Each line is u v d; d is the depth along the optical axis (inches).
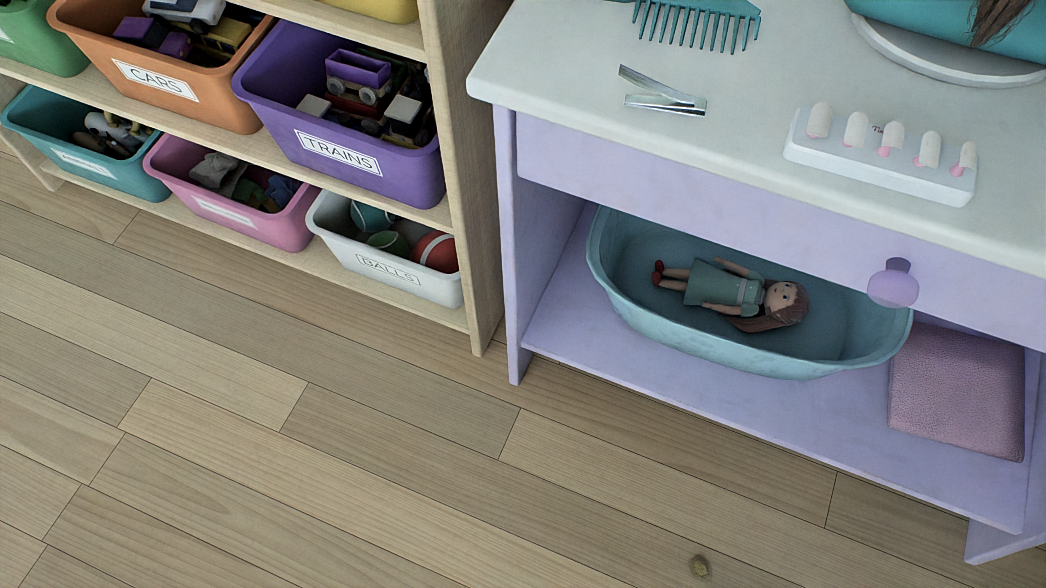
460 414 42.50
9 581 38.37
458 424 42.22
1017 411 36.09
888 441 36.11
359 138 29.52
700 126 20.79
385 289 43.66
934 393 36.52
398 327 45.13
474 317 39.55
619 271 40.47
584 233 41.87
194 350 44.48
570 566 38.58
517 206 28.36
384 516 39.83
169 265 47.28
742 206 22.67
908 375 36.97
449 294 40.74
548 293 40.07
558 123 21.69
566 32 22.56
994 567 38.45
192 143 44.60
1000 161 20.16
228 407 42.77
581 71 21.80
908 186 19.35
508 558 38.78
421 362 44.03
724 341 33.93
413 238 45.14
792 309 37.12
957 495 34.87
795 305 37.08
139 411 42.69
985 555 36.80
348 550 39.01
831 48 22.18
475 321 39.96
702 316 39.19
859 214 19.87
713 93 21.37
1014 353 37.57
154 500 40.29
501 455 41.36
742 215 23.01
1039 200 19.55
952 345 37.74
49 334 45.03
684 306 39.47
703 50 22.17
